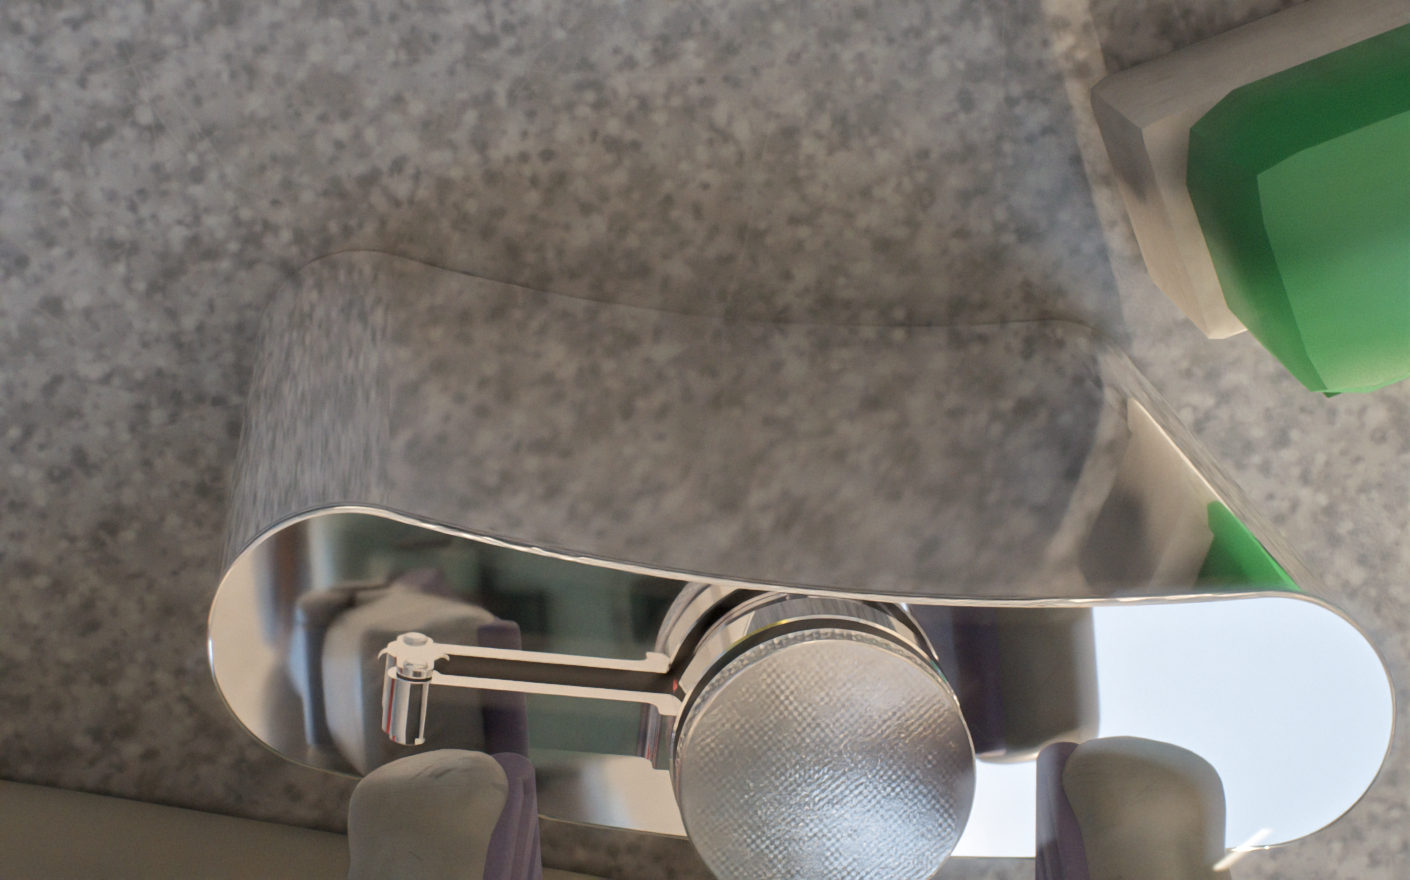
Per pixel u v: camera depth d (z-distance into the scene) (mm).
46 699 374
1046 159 368
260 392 322
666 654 274
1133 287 373
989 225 370
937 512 300
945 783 264
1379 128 308
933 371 351
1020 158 368
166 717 375
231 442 368
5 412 366
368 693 273
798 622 266
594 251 367
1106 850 243
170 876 358
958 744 264
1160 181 340
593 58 362
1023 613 276
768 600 274
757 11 362
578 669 274
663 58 362
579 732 270
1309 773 282
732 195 366
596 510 286
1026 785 280
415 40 360
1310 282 311
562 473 295
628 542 279
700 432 319
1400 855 392
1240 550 289
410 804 251
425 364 321
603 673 274
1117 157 357
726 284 369
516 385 322
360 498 272
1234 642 278
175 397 367
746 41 362
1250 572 283
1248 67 343
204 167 361
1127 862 242
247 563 270
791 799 263
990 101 366
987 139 367
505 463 294
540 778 276
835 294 370
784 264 369
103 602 372
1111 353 361
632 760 276
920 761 263
